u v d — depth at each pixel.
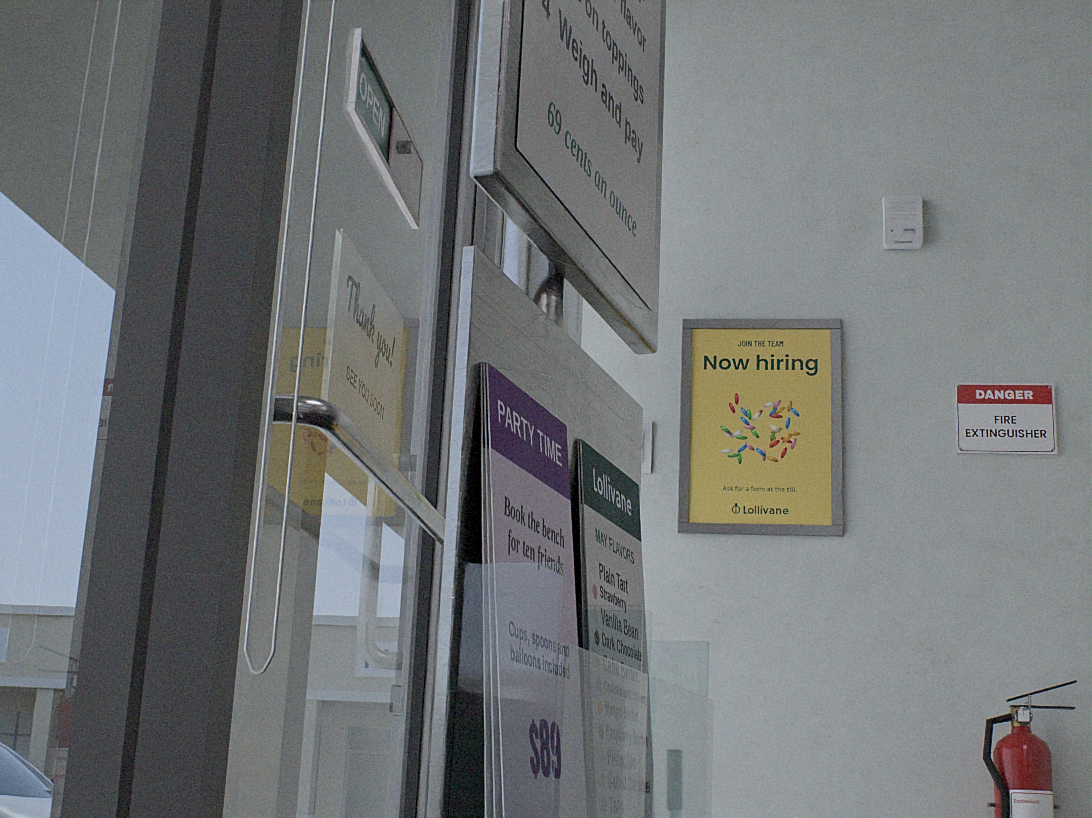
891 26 3.377
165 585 1.094
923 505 3.077
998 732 2.936
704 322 3.231
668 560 3.117
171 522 1.107
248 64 1.203
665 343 3.245
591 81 0.748
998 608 3.001
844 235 3.257
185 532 1.103
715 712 3.020
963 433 3.095
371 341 1.750
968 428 3.097
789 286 3.243
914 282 3.207
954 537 3.050
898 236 3.206
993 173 3.250
